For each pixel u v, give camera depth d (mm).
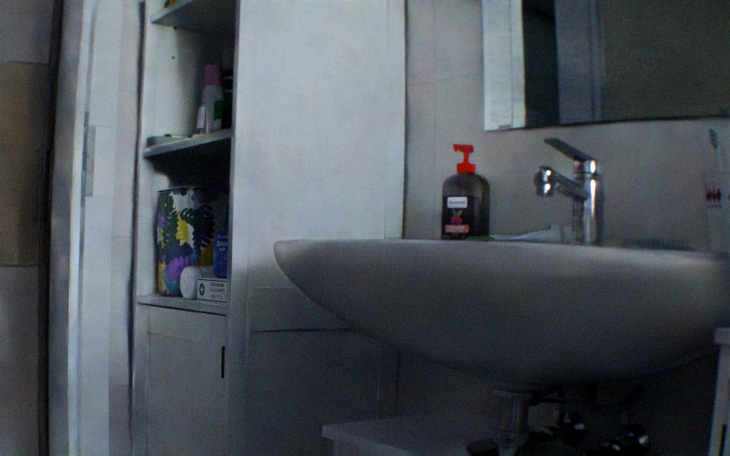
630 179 1051
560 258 669
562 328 721
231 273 1277
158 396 1527
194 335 1388
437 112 1379
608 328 693
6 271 2923
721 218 835
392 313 893
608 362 753
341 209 1386
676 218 990
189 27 1552
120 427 1651
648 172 1023
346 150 1378
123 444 1659
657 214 1017
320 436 1417
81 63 1521
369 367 1461
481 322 786
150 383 1555
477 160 1308
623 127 1052
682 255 635
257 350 1325
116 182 1583
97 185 1547
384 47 1401
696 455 977
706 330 711
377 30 1389
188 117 1597
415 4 1400
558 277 676
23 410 3022
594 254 651
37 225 2967
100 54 1511
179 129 1589
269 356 1339
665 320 667
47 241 3035
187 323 1408
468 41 1298
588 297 671
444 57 1351
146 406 1565
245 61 1243
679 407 1001
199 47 1589
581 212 1032
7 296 2937
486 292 742
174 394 1470
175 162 1594
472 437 1134
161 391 1515
